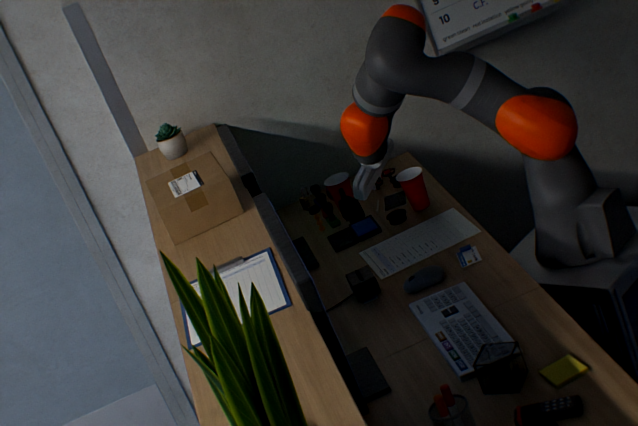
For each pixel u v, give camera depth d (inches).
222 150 140.08
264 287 103.84
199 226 120.09
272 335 68.02
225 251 114.20
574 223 123.57
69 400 164.91
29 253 157.21
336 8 149.38
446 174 159.36
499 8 152.91
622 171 164.30
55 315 160.62
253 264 108.81
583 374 100.48
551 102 119.33
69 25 145.66
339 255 137.51
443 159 158.60
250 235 115.31
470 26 152.92
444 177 159.44
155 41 146.31
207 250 116.01
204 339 67.42
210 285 64.03
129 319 158.61
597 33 157.19
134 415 167.49
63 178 150.89
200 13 146.30
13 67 145.36
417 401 106.13
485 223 162.76
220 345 64.32
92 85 148.50
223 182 119.34
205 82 149.12
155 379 165.45
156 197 122.22
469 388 104.91
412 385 108.63
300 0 148.19
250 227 117.02
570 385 99.88
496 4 152.67
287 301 100.03
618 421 93.55
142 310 158.56
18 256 157.05
